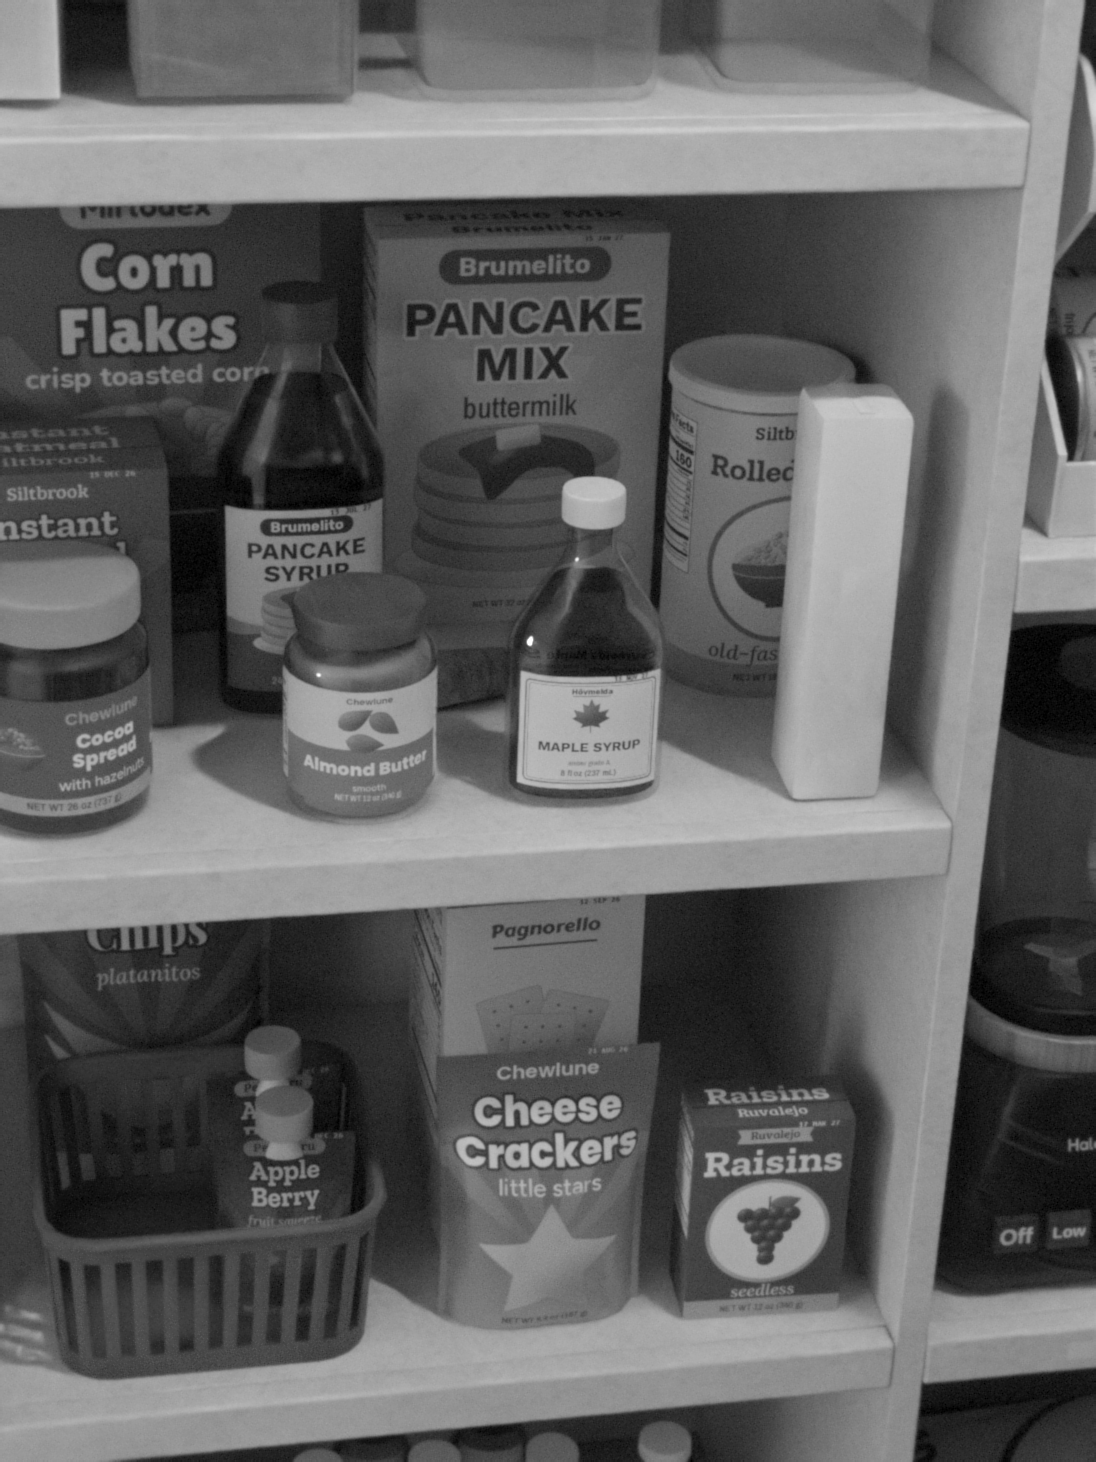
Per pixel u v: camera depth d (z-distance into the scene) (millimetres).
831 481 1454
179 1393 1616
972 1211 1693
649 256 1640
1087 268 1546
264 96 1349
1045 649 1671
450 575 1706
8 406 1612
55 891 1444
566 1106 1631
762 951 1935
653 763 1522
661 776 1558
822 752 1524
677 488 1620
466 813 1514
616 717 1498
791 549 1509
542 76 1400
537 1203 1631
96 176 1287
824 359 1623
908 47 1477
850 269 1656
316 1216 1644
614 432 1684
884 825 1519
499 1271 1648
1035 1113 1684
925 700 1561
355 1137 1709
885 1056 1668
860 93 1393
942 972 1566
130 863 1455
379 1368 1641
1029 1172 1687
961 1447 2097
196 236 1591
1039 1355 1700
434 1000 1695
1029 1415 2102
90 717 1444
